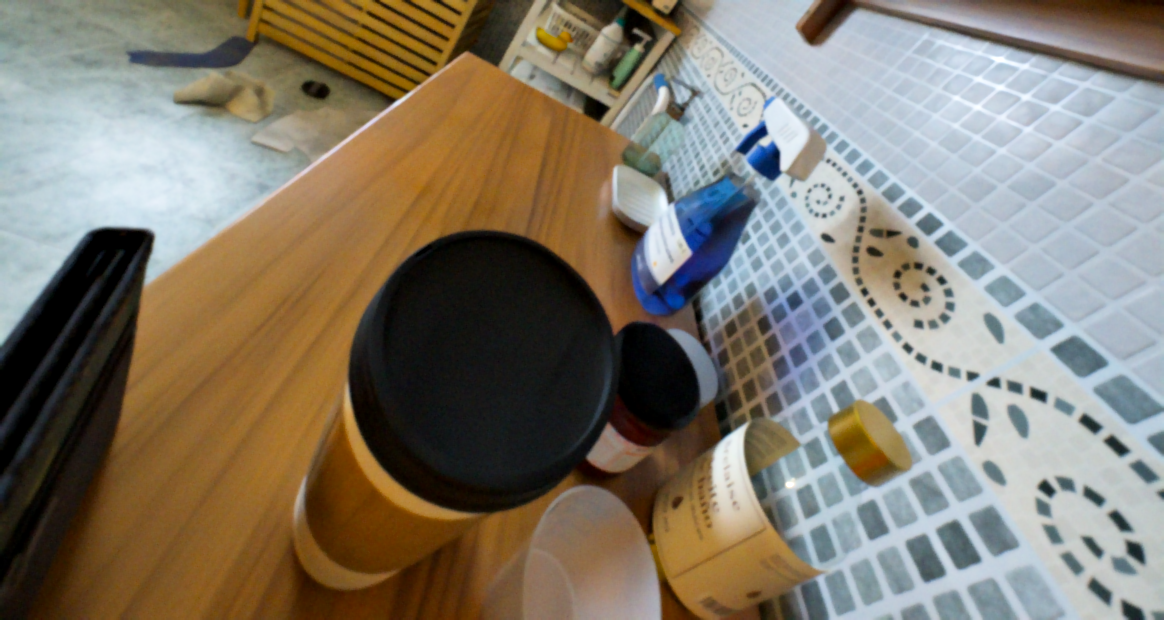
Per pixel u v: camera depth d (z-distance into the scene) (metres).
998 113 0.292
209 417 0.182
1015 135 0.275
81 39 1.173
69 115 0.989
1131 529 0.163
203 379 0.191
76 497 0.128
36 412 0.095
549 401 0.131
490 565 0.193
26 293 0.713
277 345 0.216
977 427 0.217
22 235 0.771
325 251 0.271
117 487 0.155
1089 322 0.202
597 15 1.935
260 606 0.151
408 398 0.110
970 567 0.194
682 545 0.211
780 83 0.567
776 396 0.326
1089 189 0.228
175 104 1.168
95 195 0.886
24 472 0.083
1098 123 0.240
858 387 0.277
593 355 0.155
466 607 0.178
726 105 0.677
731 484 0.202
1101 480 0.175
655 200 0.573
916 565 0.210
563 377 0.141
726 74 0.744
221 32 1.511
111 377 0.125
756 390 0.345
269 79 1.450
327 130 1.397
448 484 0.099
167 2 1.485
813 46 0.544
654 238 0.412
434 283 0.140
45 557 0.115
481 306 0.144
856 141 0.393
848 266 0.331
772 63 0.617
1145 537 0.160
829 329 0.317
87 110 1.022
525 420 0.123
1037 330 0.216
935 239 0.284
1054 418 0.195
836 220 0.365
